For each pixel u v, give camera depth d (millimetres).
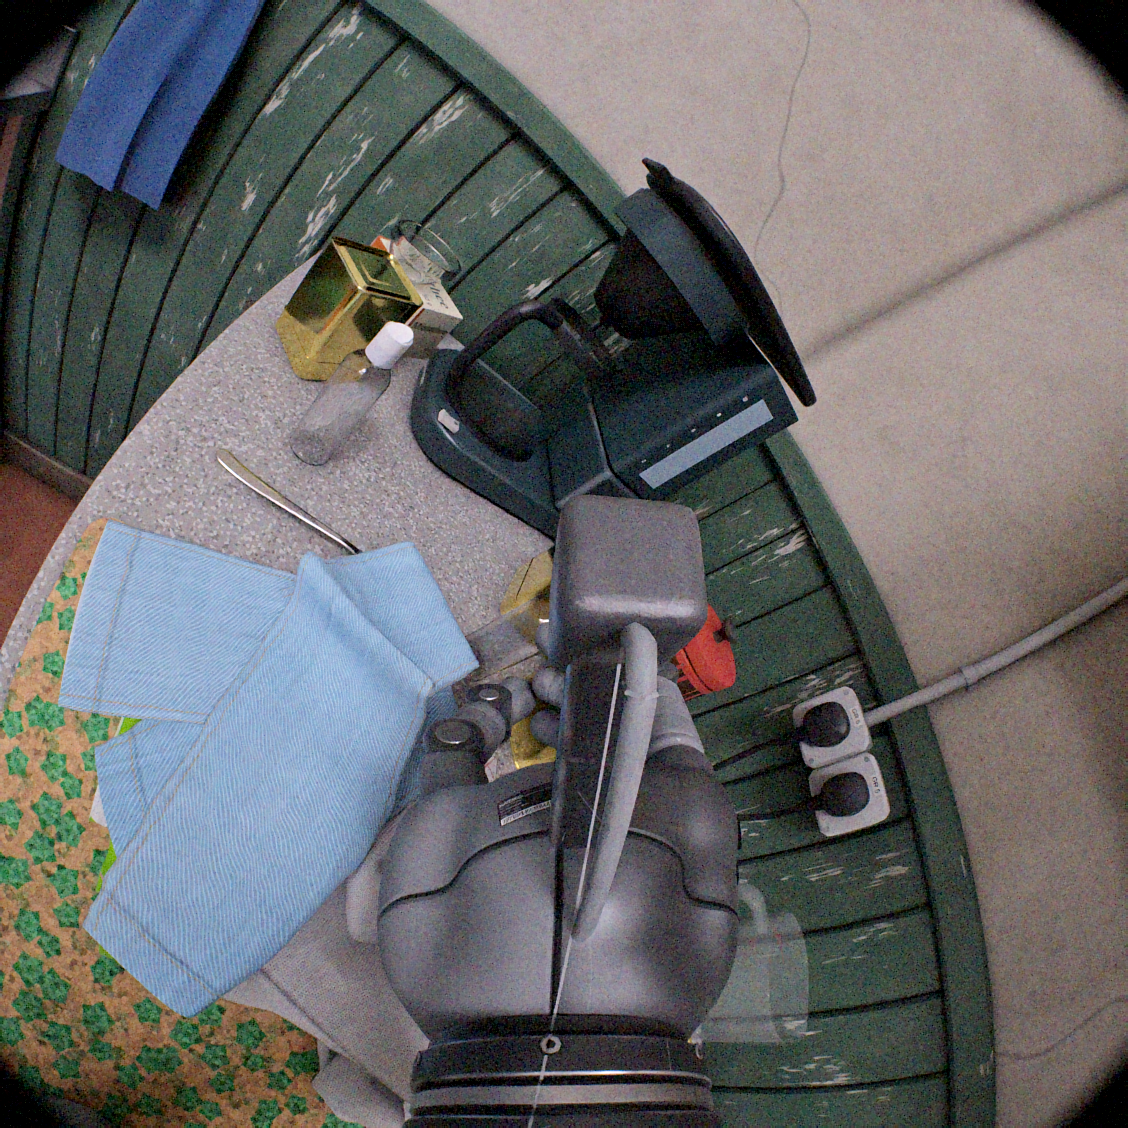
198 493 234
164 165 273
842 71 281
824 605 496
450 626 328
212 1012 113
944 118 290
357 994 151
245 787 176
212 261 441
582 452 509
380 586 305
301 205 415
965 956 222
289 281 370
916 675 389
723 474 685
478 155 405
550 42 291
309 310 310
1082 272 313
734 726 513
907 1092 179
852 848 360
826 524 519
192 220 382
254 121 306
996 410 402
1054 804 236
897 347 537
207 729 176
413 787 245
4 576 523
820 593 506
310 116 322
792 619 518
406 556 328
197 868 137
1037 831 238
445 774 139
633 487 490
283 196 398
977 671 331
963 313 466
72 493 692
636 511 55
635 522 54
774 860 407
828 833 347
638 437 457
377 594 300
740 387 392
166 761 155
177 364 554
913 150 346
